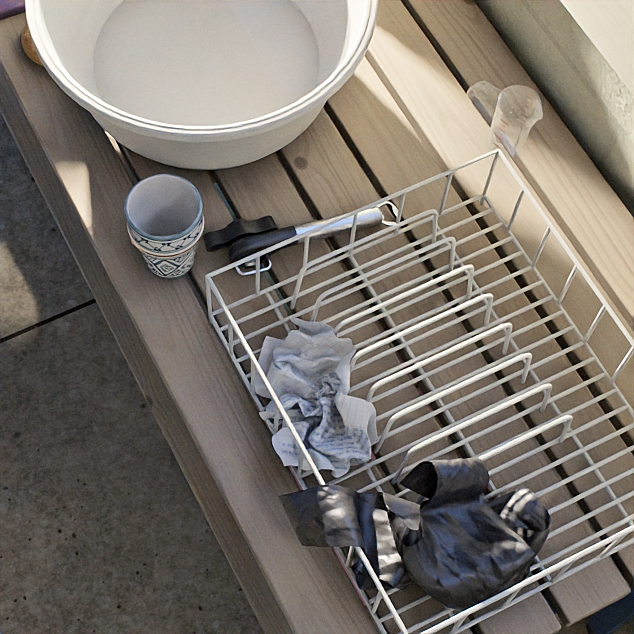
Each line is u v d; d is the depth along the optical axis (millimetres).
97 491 1999
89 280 1912
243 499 1223
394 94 1439
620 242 1344
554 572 1192
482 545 1114
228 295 1317
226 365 1283
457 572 1098
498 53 1451
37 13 1290
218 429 1254
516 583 1137
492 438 1250
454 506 1140
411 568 1090
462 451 1251
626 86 1289
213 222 1355
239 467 1237
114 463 2019
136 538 1966
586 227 1352
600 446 1246
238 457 1241
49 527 1973
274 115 1234
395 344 1306
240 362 1287
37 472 2012
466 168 1384
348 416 1180
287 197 1368
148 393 1832
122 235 1348
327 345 1223
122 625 1908
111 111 1236
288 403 1211
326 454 1212
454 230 1351
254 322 1304
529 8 1403
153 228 1318
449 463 1103
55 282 2158
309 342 1216
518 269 1331
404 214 1359
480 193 1370
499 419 1258
